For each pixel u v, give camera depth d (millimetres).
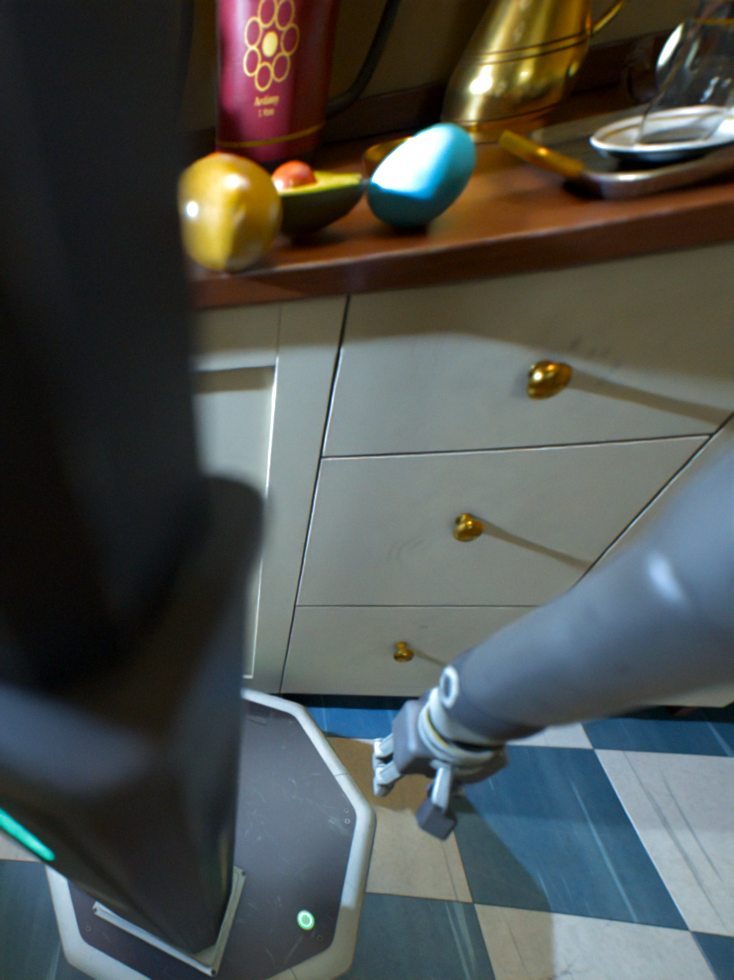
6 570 85
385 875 871
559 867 848
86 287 64
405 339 472
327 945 610
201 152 689
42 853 272
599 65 608
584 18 501
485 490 594
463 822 908
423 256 410
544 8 493
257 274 431
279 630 862
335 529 668
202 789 176
